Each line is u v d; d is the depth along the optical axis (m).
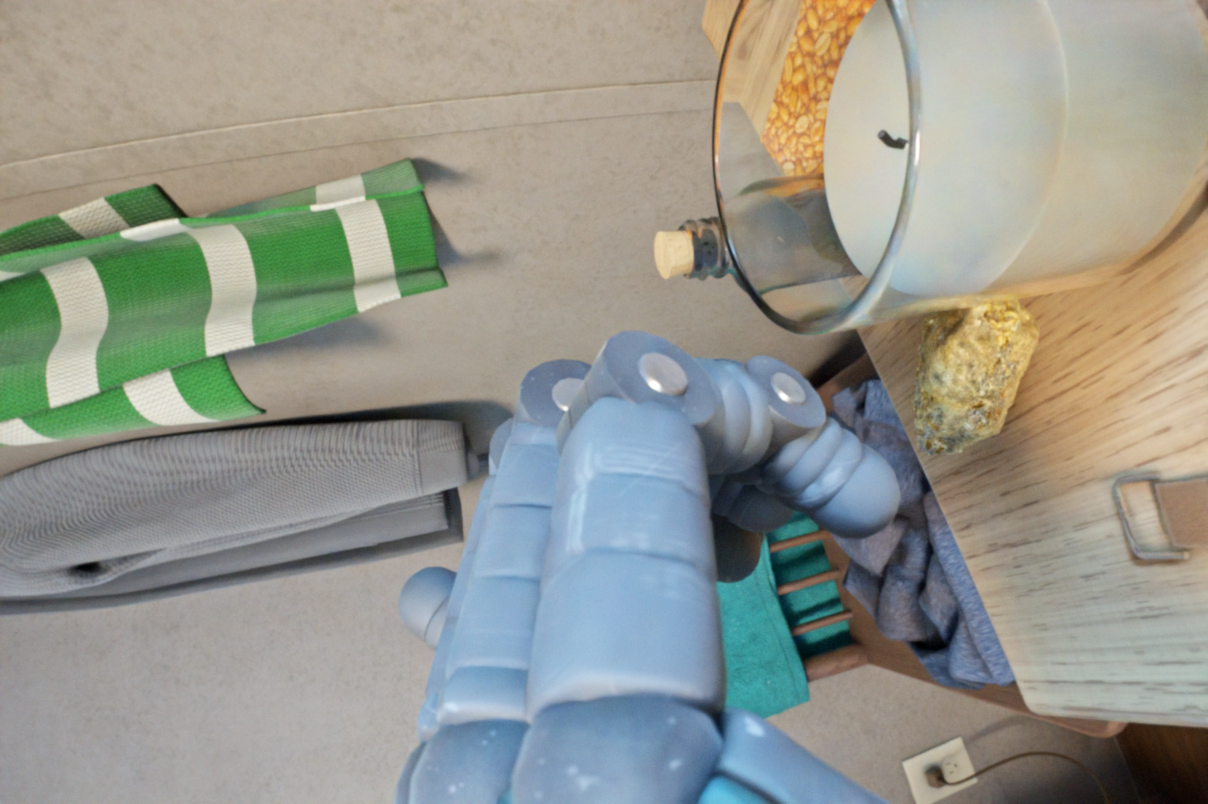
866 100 0.138
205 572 0.612
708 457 0.062
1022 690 0.189
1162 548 0.134
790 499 0.073
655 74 0.365
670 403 0.055
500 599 0.054
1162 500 0.130
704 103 0.394
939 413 0.162
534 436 0.070
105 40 0.254
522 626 0.053
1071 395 0.153
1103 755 0.839
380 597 0.827
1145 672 0.143
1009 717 0.850
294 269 0.405
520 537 0.059
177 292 0.379
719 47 0.310
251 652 0.775
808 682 0.763
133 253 0.364
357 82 0.316
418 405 0.705
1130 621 0.145
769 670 0.731
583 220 0.478
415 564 0.852
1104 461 0.146
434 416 0.746
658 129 0.409
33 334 0.345
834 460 0.067
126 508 0.564
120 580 0.595
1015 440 0.175
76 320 0.355
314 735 0.743
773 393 0.067
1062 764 0.828
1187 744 0.733
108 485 0.579
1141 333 0.130
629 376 0.055
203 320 0.355
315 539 0.638
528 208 0.448
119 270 0.366
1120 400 0.139
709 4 0.310
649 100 0.380
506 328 0.600
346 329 0.526
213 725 0.731
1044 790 0.809
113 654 0.749
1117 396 0.139
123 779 0.690
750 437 0.064
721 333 0.748
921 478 0.546
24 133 0.279
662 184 0.463
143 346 0.337
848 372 0.689
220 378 0.347
